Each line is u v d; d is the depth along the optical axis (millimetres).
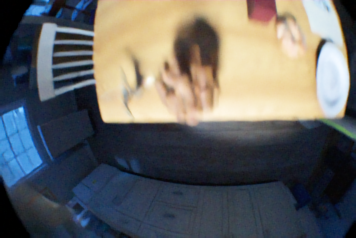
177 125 1113
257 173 1122
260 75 194
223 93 226
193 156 1203
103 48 238
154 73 240
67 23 428
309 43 125
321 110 168
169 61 157
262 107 216
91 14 665
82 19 810
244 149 1054
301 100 183
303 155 908
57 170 914
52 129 691
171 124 1123
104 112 314
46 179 656
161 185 1253
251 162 1088
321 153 815
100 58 251
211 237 607
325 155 801
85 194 935
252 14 128
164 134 1181
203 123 1051
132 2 175
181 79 132
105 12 191
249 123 957
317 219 890
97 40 231
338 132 640
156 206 960
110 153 1552
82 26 632
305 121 587
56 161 748
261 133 960
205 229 691
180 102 148
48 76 240
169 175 1394
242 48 184
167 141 1203
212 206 924
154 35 207
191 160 1227
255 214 713
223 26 175
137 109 281
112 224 644
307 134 824
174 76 141
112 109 301
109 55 243
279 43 156
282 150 961
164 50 217
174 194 1121
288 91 187
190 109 151
